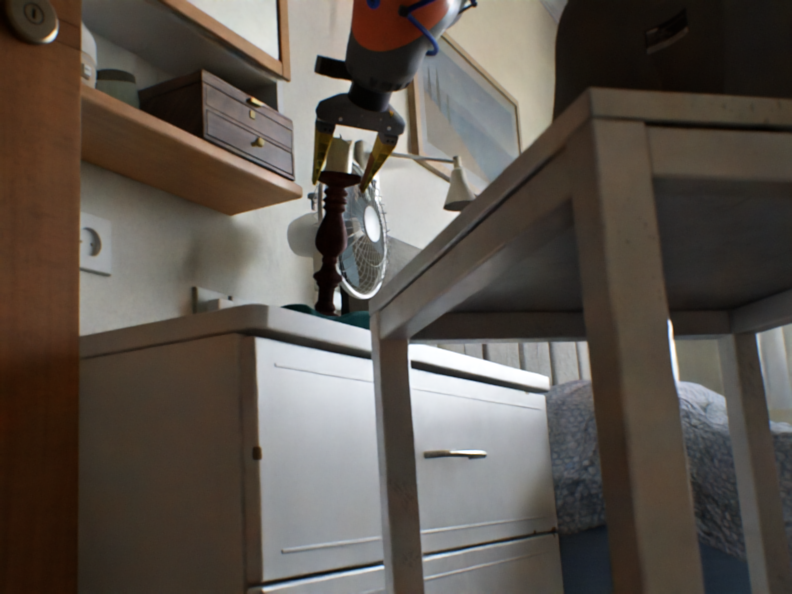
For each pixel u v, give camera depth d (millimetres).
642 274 415
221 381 825
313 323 887
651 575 385
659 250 420
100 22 1326
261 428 806
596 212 422
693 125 443
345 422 932
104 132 1207
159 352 866
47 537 727
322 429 892
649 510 391
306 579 836
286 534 815
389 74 1216
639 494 392
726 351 925
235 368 820
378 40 1184
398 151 2233
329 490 887
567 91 686
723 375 930
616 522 406
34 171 775
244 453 803
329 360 923
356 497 929
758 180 446
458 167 2118
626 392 401
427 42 1202
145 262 1388
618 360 404
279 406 835
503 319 857
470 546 1197
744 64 569
